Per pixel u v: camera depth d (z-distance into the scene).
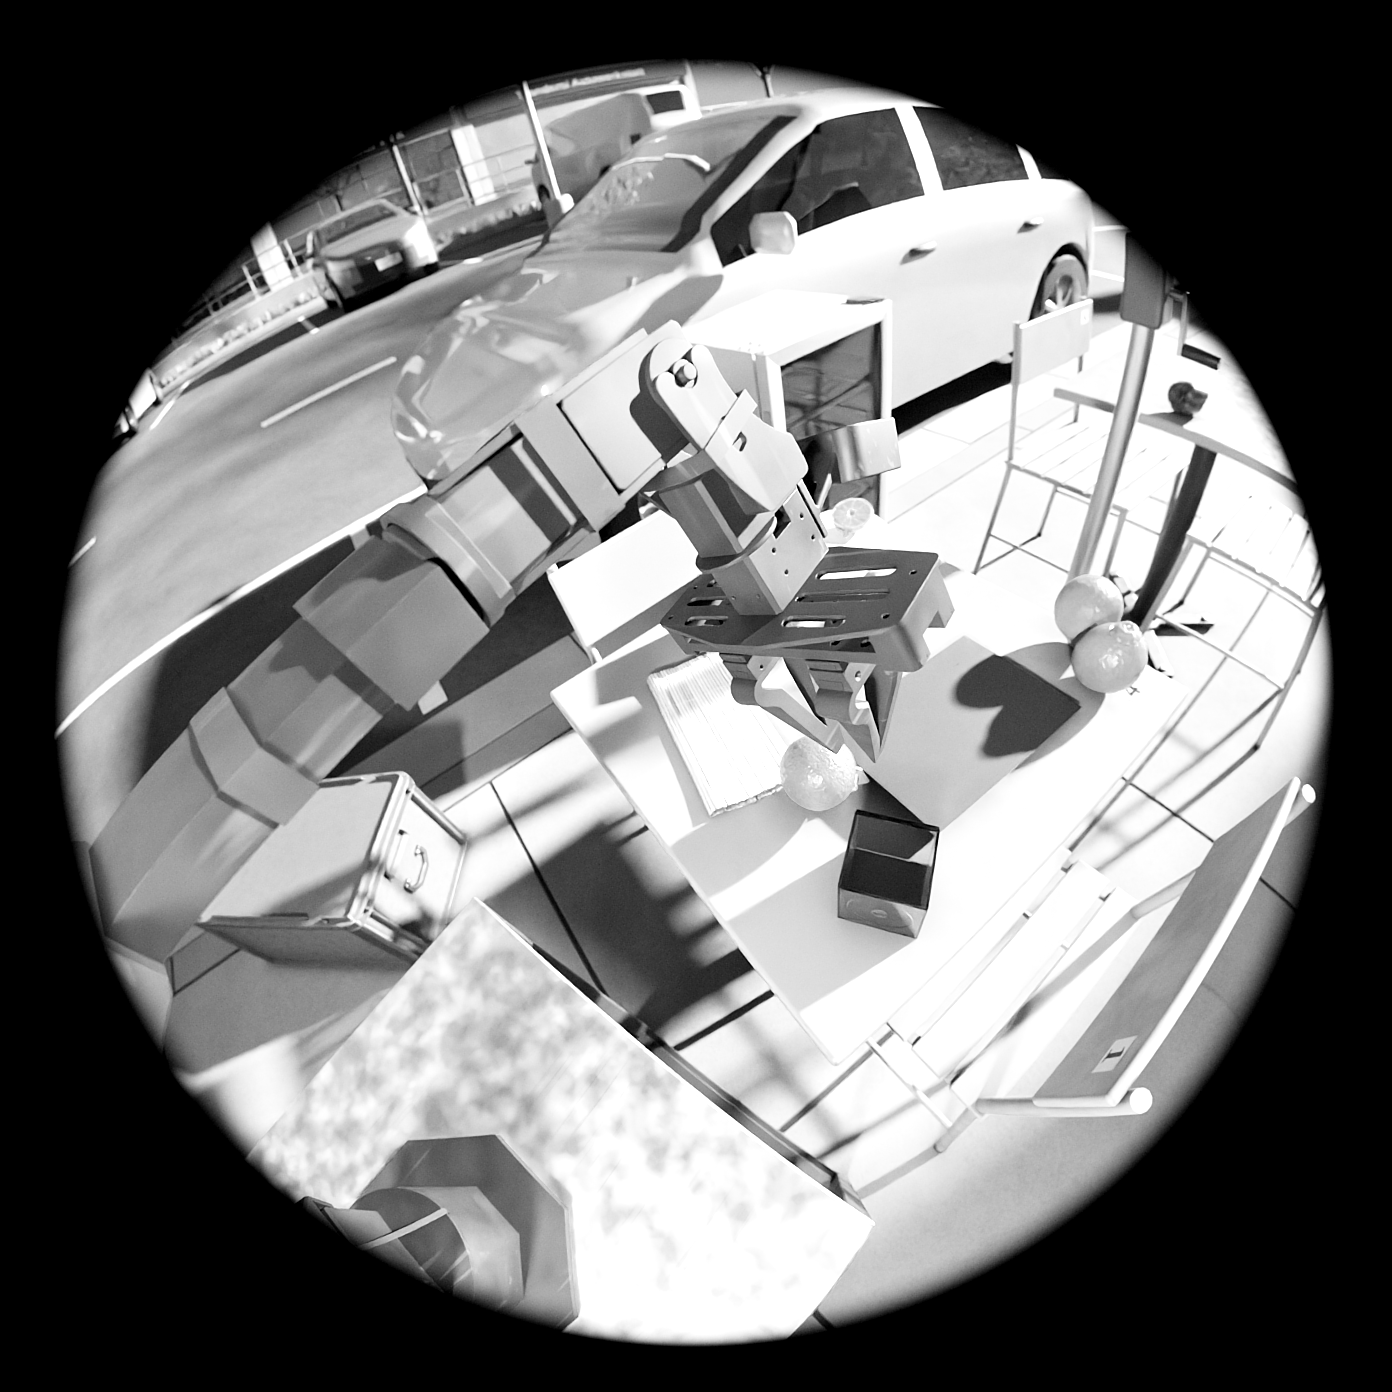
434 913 1.388
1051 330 1.298
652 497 0.241
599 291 1.746
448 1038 0.484
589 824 1.533
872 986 0.482
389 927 1.217
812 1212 0.352
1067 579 1.027
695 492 0.212
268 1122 1.130
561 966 0.717
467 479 0.159
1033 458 1.478
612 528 1.986
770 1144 0.864
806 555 0.250
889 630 0.197
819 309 1.441
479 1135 0.417
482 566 0.162
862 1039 0.457
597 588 0.942
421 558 0.152
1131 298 0.643
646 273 1.689
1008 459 1.489
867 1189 0.895
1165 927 0.493
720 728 0.700
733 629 0.258
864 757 0.610
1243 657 1.425
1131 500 1.280
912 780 0.581
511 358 1.681
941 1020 0.684
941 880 0.530
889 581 0.215
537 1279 0.340
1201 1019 0.918
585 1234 0.366
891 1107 0.976
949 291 2.134
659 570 0.997
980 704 0.636
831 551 0.256
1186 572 1.683
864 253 1.847
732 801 0.625
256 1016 1.326
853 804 0.603
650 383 0.180
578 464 0.171
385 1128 0.437
